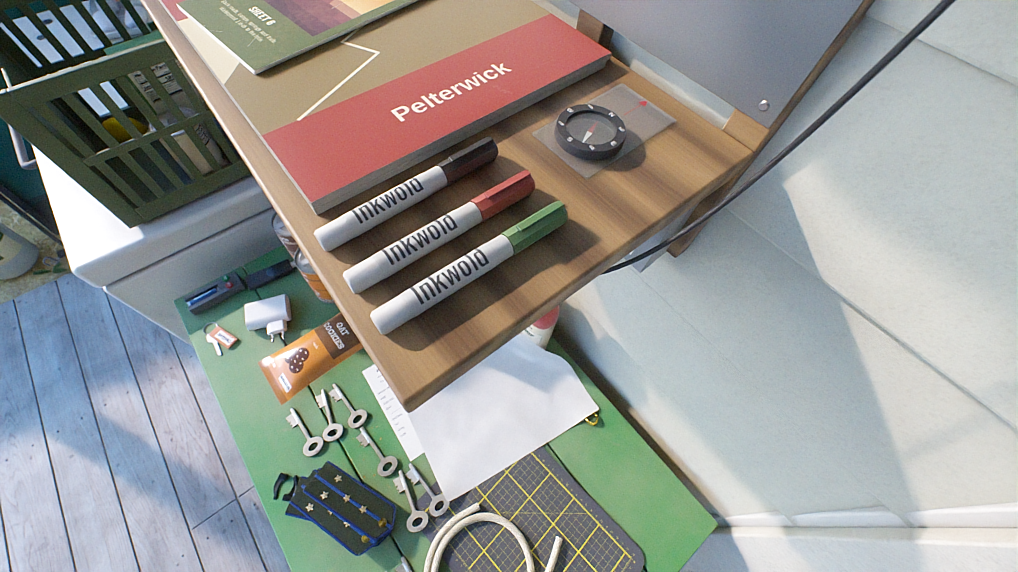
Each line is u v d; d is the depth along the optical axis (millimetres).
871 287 316
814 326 378
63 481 1290
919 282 290
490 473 659
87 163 633
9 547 1200
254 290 816
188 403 1422
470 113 311
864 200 293
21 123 553
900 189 274
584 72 353
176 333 936
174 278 833
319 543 608
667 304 533
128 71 589
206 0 368
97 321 1562
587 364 802
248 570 1192
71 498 1268
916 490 375
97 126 611
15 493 1269
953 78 233
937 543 360
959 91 233
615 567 602
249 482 1306
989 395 289
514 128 322
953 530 357
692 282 467
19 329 1536
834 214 312
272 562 1204
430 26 369
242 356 747
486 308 242
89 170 639
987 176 240
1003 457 310
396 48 350
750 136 316
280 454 667
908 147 261
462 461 667
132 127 640
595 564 603
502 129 321
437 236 251
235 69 328
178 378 1464
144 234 747
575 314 749
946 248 270
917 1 222
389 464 665
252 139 306
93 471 1307
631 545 617
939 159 253
